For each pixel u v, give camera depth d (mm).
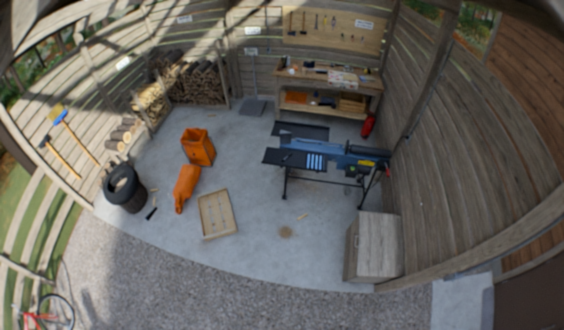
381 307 1648
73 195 1905
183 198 2348
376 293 1755
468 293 1508
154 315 1550
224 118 3475
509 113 586
